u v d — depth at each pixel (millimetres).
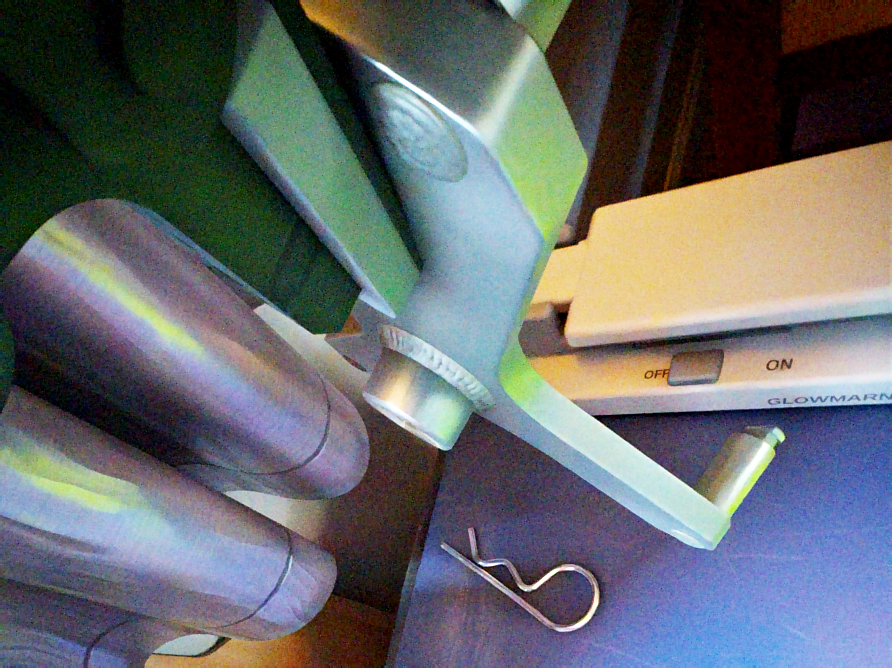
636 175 866
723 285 209
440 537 312
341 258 53
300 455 212
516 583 279
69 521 146
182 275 157
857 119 550
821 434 227
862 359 206
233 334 172
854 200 192
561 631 263
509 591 279
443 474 319
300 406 200
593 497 271
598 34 683
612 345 252
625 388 250
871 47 383
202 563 181
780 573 225
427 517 321
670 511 111
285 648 400
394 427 485
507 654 278
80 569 160
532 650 272
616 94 755
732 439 120
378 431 469
